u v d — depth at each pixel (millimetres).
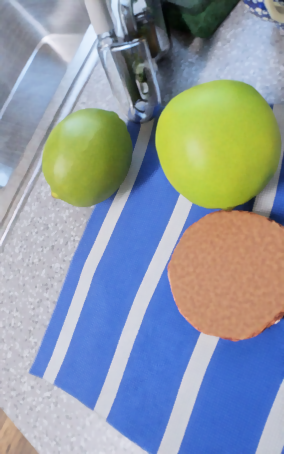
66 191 202
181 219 211
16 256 278
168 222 215
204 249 179
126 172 220
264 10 159
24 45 651
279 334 165
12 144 615
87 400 207
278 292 155
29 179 291
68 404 215
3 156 619
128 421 190
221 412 169
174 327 193
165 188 224
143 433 184
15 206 291
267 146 150
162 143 166
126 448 188
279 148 158
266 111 151
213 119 146
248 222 170
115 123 206
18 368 244
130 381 198
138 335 203
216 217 180
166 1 231
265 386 162
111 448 192
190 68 243
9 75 650
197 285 177
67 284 241
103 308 221
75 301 234
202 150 150
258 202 190
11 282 273
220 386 172
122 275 221
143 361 197
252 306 160
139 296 210
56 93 310
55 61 625
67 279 242
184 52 250
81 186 199
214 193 159
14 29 625
